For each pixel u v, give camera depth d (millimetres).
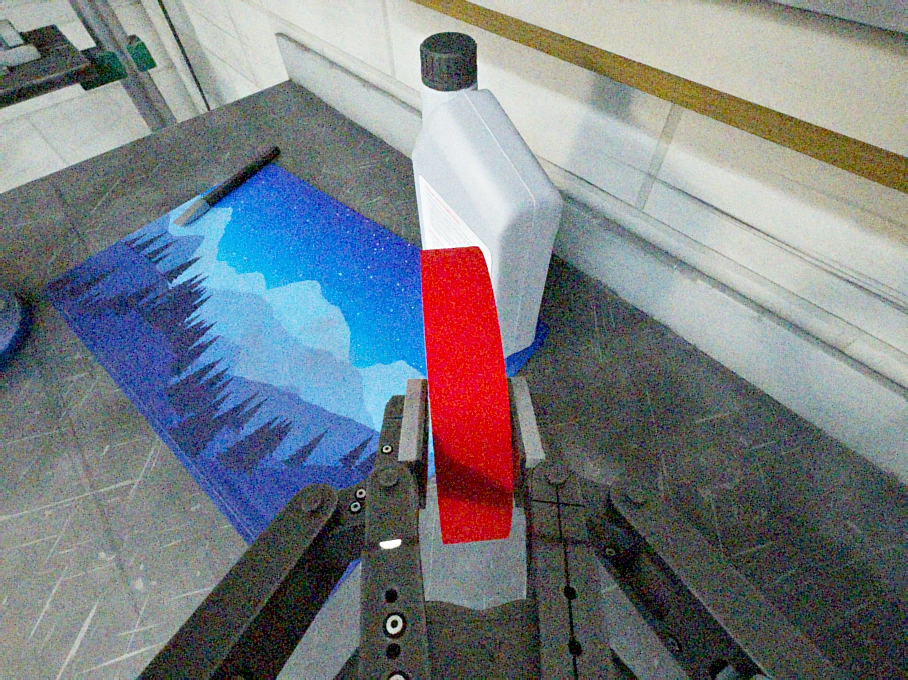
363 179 646
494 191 286
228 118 767
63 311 511
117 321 499
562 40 361
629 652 306
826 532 346
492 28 407
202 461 397
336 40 666
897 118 237
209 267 545
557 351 456
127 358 468
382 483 107
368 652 74
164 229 592
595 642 75
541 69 419
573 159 451
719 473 376
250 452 400
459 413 129
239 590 88
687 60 298
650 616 101
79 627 328
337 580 111
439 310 139
